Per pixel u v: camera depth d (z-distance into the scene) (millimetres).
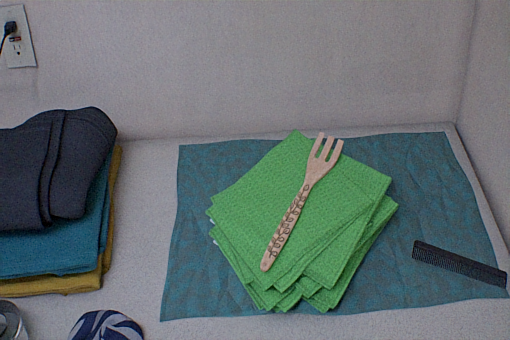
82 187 960
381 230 1029
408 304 914
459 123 1243
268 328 896
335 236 945
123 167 1182
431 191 1100
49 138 1026
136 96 1191
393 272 964
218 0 1090
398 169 1148
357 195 1001
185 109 1214
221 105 1214
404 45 1159
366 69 1185
